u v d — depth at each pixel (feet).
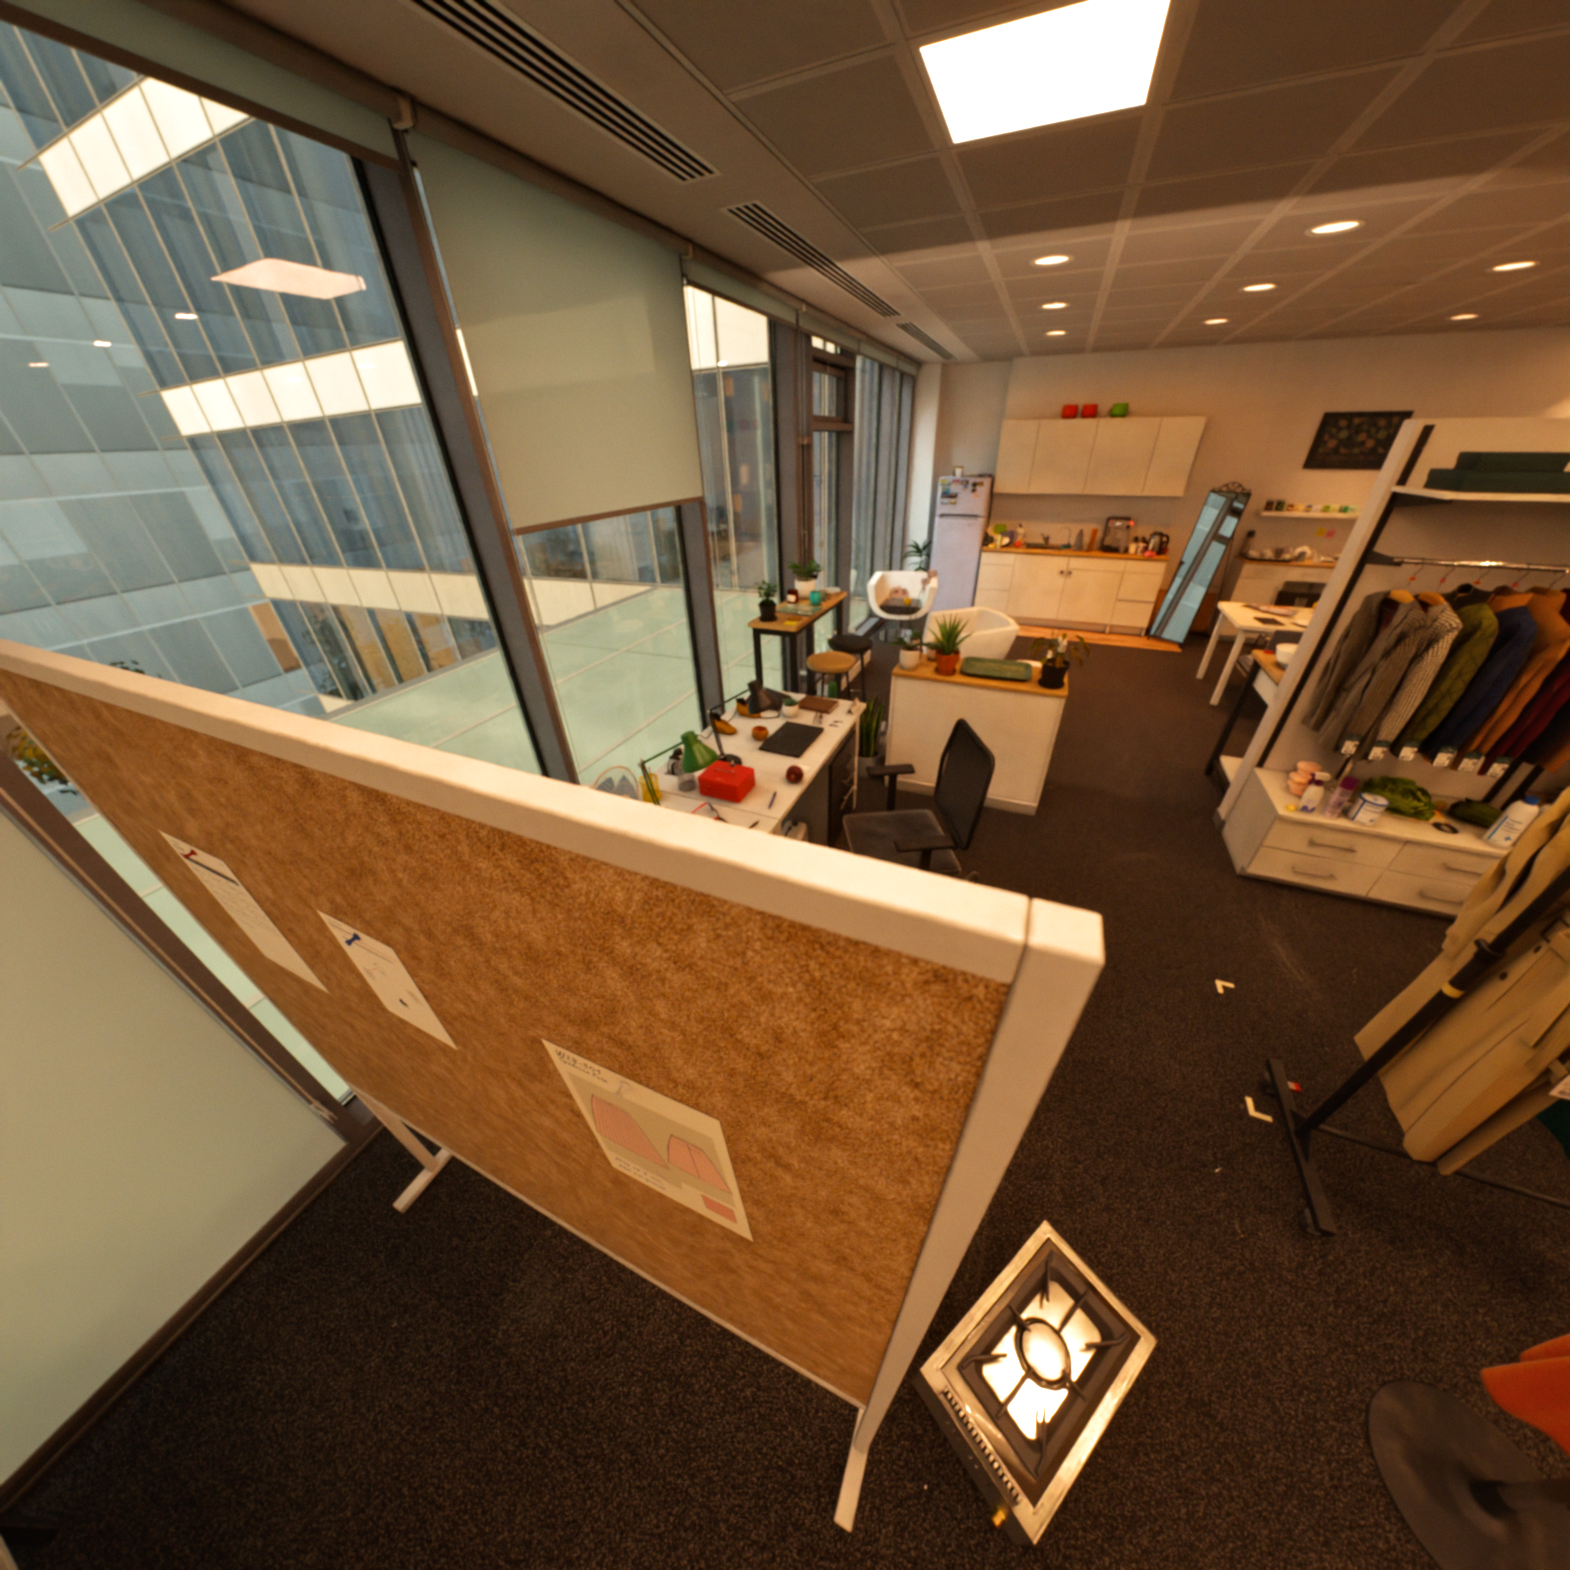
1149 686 16.472
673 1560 3.585
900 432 21.442
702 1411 4.200
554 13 3.512
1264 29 3.803
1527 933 3.899
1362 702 7.136
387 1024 2.669
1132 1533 3.608
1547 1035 3.464
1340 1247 4.904
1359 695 7.247
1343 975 7.462
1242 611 14.830
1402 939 7.948
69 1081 3.671
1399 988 7.238
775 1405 4.219
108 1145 3.916
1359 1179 5.363
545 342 6.000
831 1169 1.378
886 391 18.389
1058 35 3.872
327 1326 4.660
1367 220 7.215
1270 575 18.288
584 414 6.715
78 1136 3.758
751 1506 3.782
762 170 5.719
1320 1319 4.492
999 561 21.120
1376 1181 5.338
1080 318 13.120
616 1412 4.203
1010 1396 3.636
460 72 4.012
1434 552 7.224
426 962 1.856
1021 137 5.194
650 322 7.398
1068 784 11.936
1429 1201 5.164
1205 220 7.244
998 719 10.203
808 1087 1.192
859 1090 1.111
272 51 3.467
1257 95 4.560
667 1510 3.774
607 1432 4.110
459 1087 2.737
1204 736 13.643
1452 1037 4.242
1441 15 3.652
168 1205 4.318
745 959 1.026
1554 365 14.340
